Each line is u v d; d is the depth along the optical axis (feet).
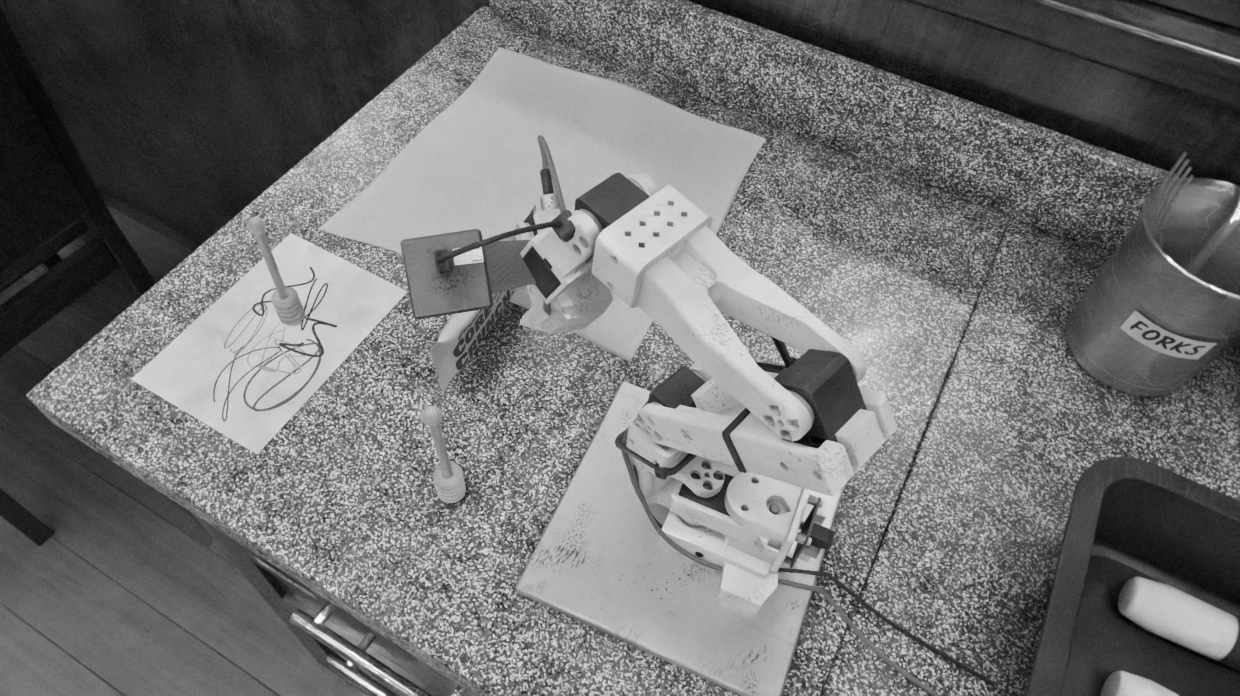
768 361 2.219
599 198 1.369
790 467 1.288
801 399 1.224
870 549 1.924
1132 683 1.665
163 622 4.685
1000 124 2.368
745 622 1.784
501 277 1.472
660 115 2.774
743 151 2.688
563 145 2.673
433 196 2.520
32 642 4.596
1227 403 2.198
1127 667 1.779
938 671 1.772
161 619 4.694
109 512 5.046
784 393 1.223
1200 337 1.963
